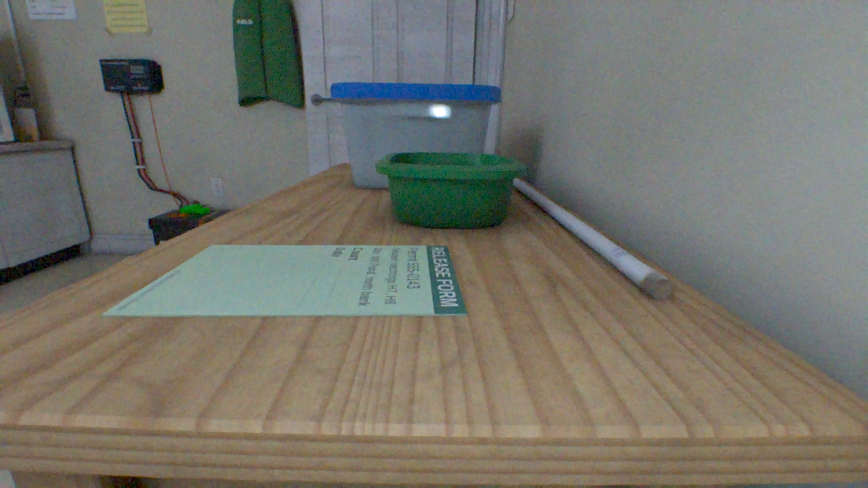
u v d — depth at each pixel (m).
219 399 0.165
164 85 2.301
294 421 0.155
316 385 0.176
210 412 0.158
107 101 2.324
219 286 0.275
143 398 0.164
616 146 0.480
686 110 0.346
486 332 0.224
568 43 0.657
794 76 0.240
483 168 0.403
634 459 0.157
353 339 0.214
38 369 0.181
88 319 0.228
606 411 0.163
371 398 0.169
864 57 0.198
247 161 2.430
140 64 2.189
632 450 0.155
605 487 0.225
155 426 0.153
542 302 0.264
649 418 0.160
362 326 0.228
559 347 0.210
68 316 0.230
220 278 0.289
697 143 0.331
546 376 0.186
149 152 2.412
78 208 2.448
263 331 0.220
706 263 0.318
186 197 2.493
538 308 0.255
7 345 0.199
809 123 0.230
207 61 2.265
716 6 0.308
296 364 0.191
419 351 0.204
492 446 0.154
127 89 2.226
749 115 0.275
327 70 2.161
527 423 0.156
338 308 0.247
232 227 0.430
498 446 0.154
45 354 0.192
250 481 0.223
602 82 0.522
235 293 0.264
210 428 0.153
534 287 0.288
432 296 0.267
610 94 0.498
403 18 2.083
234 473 0.158
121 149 2.406
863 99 0.199
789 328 0.241
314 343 0.209
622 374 0.188
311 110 2.212
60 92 2.307
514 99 1.091
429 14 2.078
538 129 0.838
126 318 0.230
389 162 0.427
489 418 0.159
